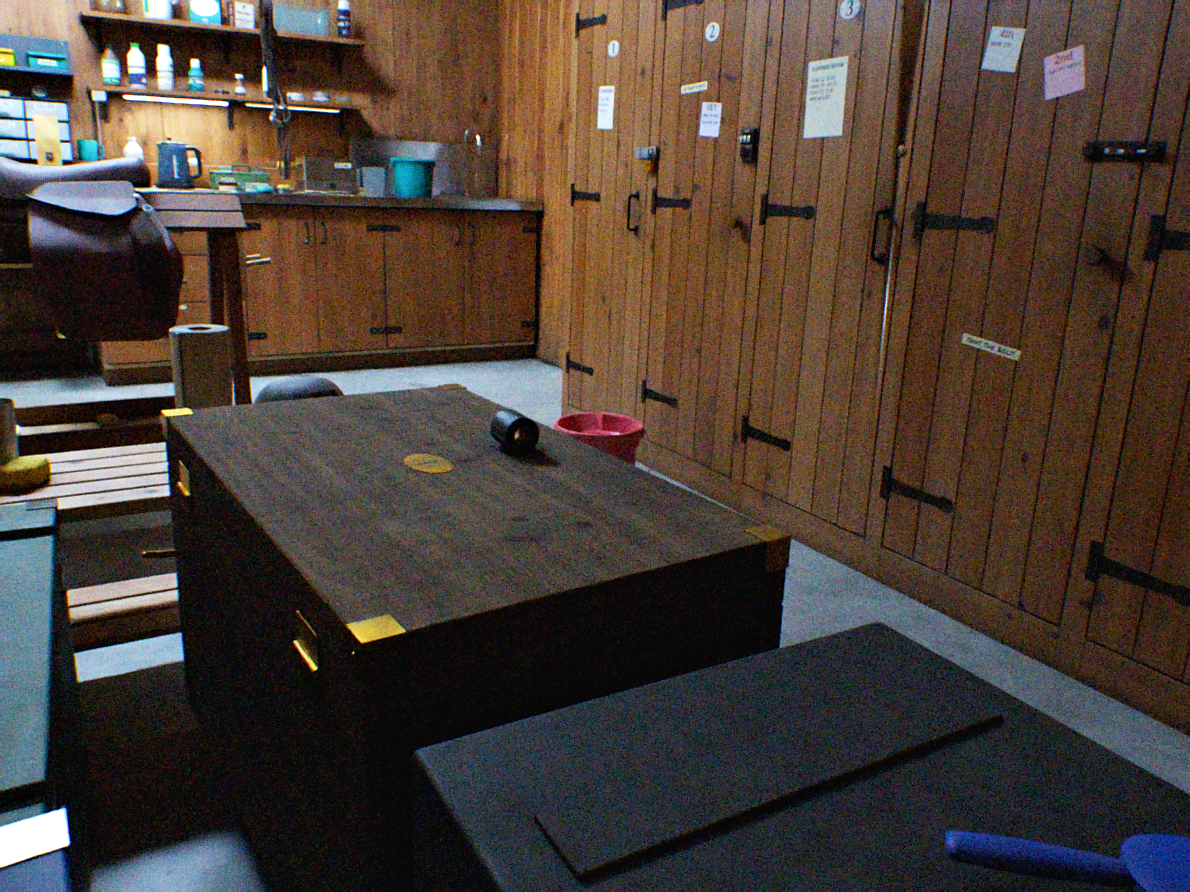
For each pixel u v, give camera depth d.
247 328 4.639
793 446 2.825
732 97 2.906
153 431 2.743
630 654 1.016
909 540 2.482
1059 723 0.833
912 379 2.419
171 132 4.783
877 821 0.695
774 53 2.731
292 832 1.130
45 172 2.540
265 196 4.489
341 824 0.948
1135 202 1.895
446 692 0.890
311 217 4.650
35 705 0.935
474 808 0.690
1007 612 2.249
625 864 0.640
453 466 1.329
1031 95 2.062
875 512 2.573
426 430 1.508
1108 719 1.961
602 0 3.471
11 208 2.480
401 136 5.390
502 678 0.924
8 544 1.315
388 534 1.073
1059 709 1.992
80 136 4.581
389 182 5.397
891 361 2.471
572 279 3.872
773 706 0.840
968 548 2.326
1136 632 1.983
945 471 2.360
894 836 0.679
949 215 2.275
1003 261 2.163
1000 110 2.130
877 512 2.567
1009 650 2.240
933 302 2.339
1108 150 1.883
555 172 5.119
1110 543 2.012
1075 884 0.631
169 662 2.029
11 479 1.710
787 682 0.881
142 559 2.541
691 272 3.171
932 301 2.342
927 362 2.373
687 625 1.056
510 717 0.941
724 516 1.175
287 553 1.013
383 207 4.843
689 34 3.056
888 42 2.378
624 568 1.005
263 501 1.162
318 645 0.940
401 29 5.249
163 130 4.761
